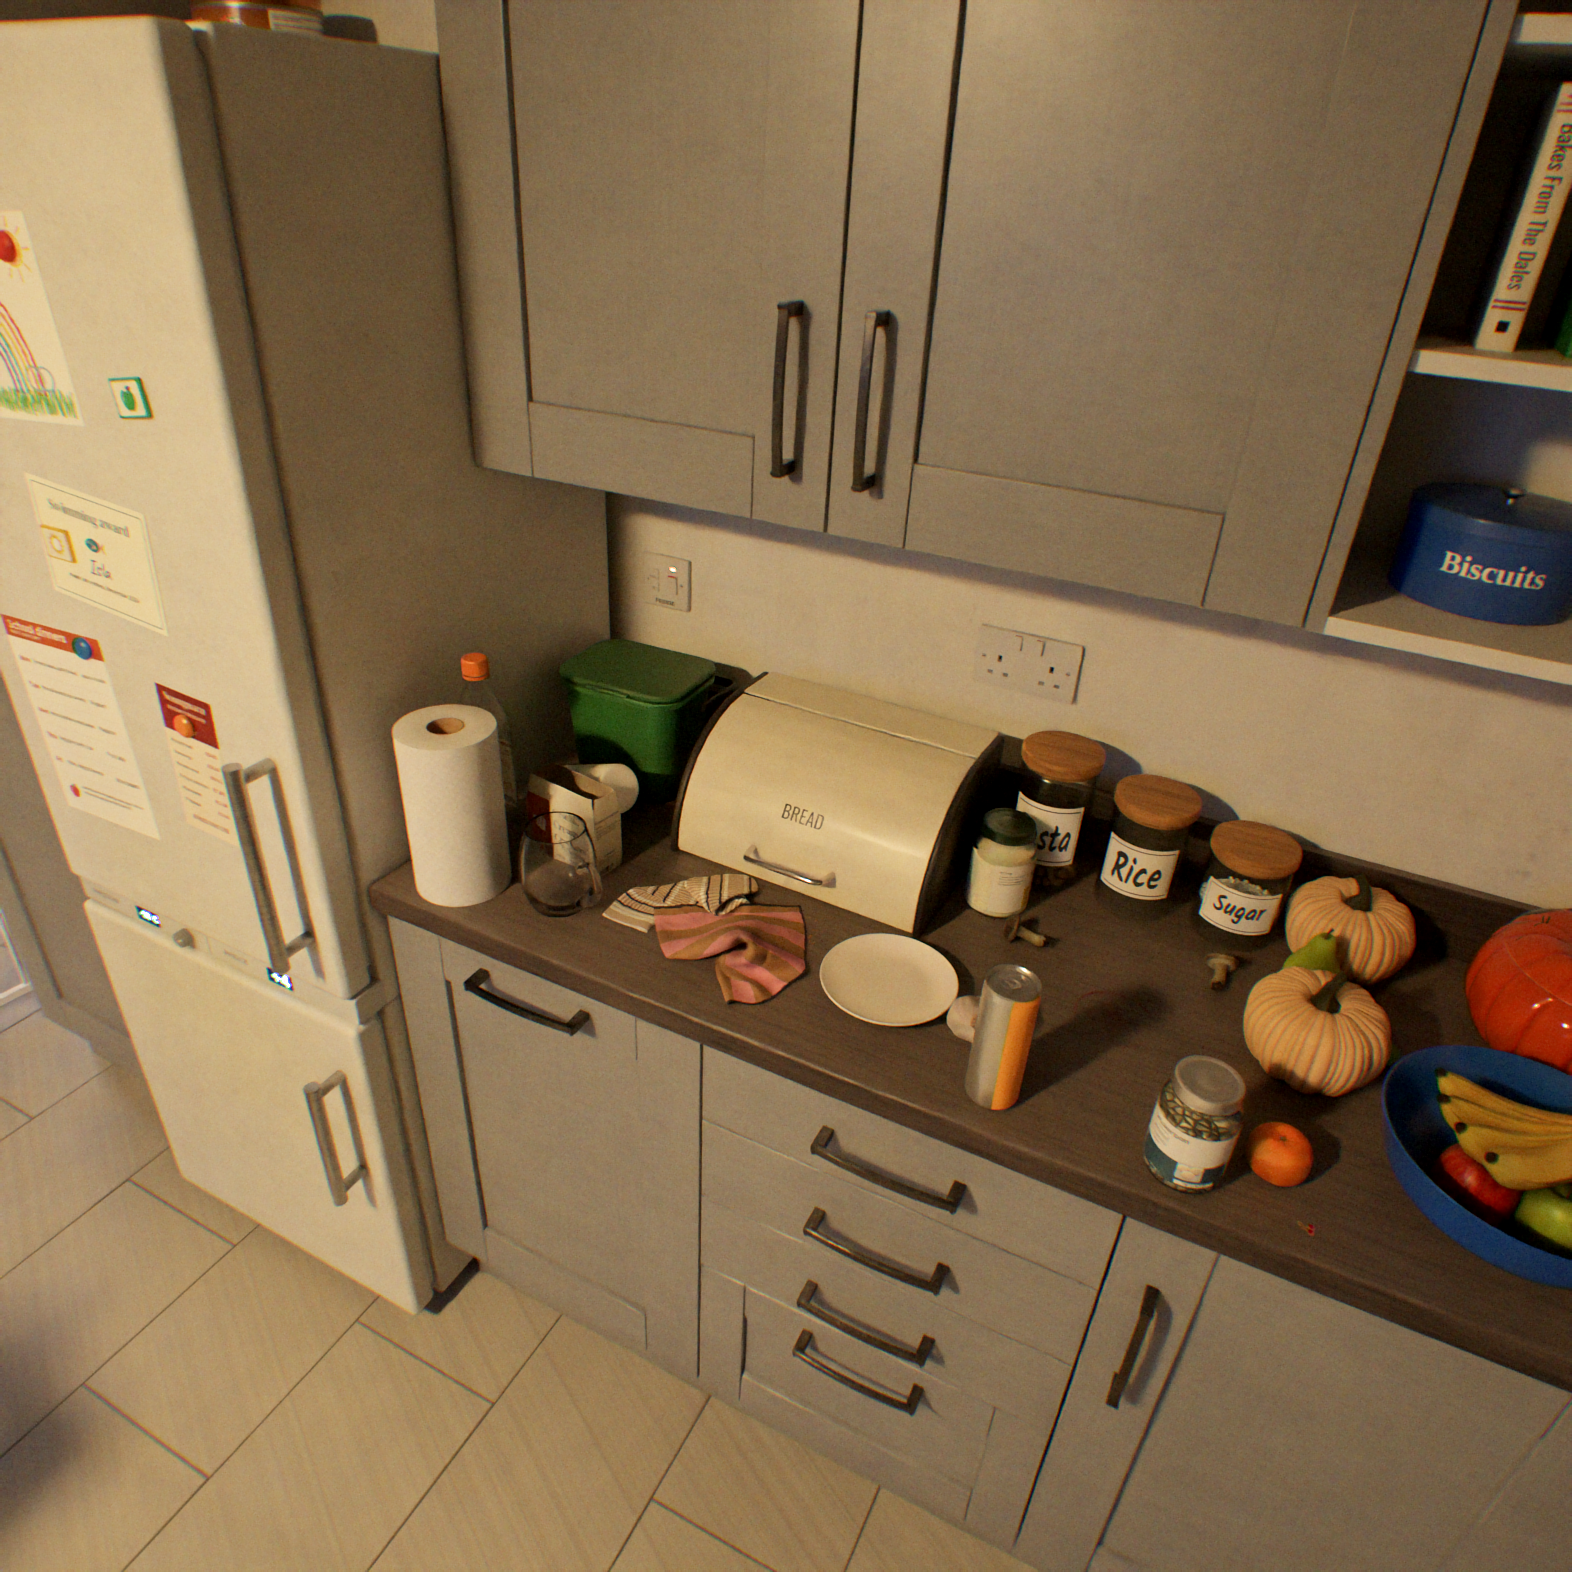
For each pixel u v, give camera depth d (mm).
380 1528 1543
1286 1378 1086
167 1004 1685
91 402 1119
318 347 1111
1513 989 1148
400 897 1381
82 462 1171
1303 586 981
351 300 1131
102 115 938
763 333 1111
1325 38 809
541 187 1163
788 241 1057
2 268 1090
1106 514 1034
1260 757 1393
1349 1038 1102
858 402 1057
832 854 1383
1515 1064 1090
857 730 1460
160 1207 1996
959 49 924
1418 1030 1251
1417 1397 1020
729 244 1096
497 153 1158
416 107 1136
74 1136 2124
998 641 1480
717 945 1277
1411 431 1131
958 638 1516
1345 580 1080
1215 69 849
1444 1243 993
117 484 1160
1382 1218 1015
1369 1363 1016
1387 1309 954
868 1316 1346
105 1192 2015
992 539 1097
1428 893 1349
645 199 1116
